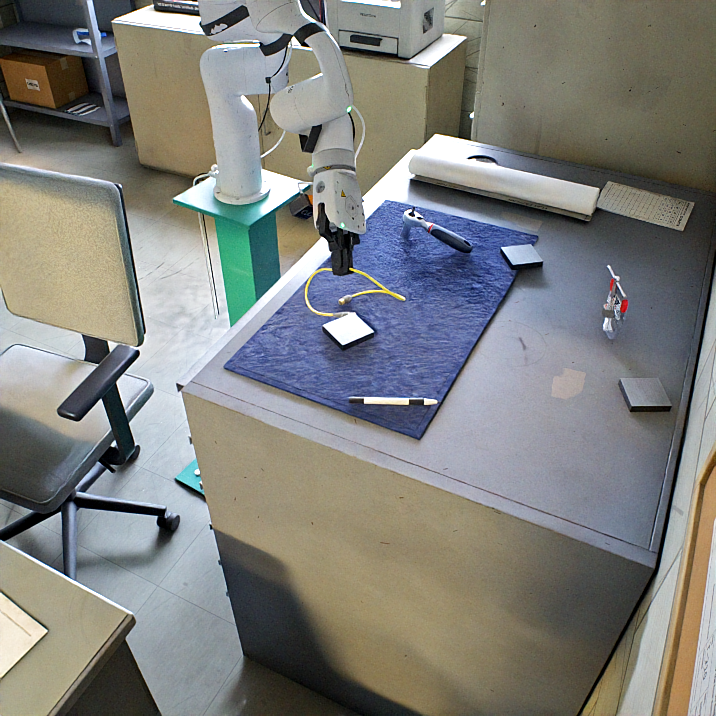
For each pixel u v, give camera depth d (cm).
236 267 163.8
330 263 137.2
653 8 153.8
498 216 151.9
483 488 95.9
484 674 121.2
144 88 336.4
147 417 231.3
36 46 374.7
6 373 178.7
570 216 152.0
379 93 282.4
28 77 395.6
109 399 151.6
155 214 333.3
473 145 179.7
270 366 114.4
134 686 107.8
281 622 147.0
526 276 134.5
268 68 134.0
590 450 100.9
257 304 134.3
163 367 250.1
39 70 388.3
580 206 148.9
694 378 114.9
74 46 369.1
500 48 174.8
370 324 122.6
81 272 163.4
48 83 391.2
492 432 103.8
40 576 103.3
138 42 321.4
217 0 124.4
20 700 89.1
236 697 161.8
